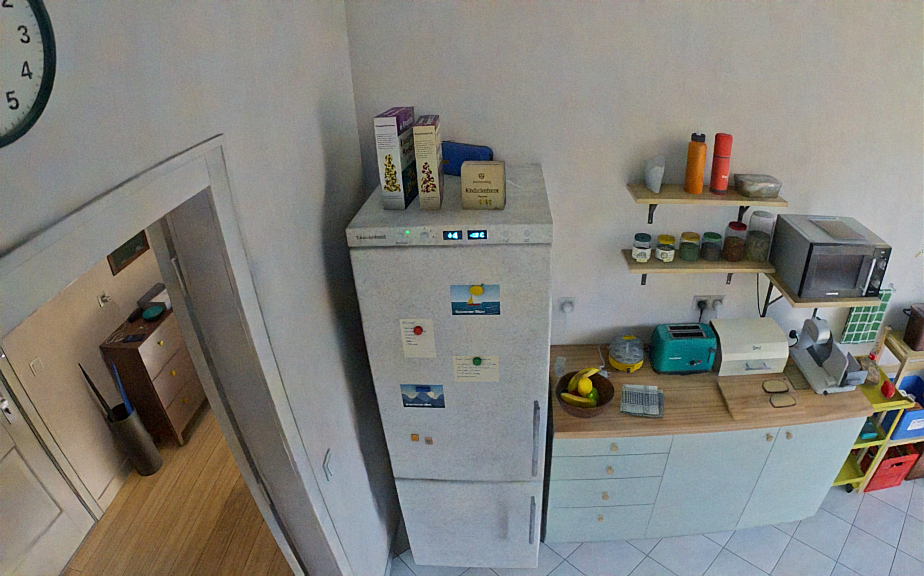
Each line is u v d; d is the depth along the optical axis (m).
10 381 1.931
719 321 2.241
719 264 2.025
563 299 2.322
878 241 1.749
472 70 1.869
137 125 0.732
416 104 1.945
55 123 0.547
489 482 1.955
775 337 2.104
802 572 2.041
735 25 1.692
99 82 0.625
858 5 1.566
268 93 1.220
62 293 2.351
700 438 1.954
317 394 1.574
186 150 0.869
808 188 1.981
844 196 1.978
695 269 1.998
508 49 1.822
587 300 2.327
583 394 1.987
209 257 1.041
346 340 1.877
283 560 2.352
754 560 2.170
